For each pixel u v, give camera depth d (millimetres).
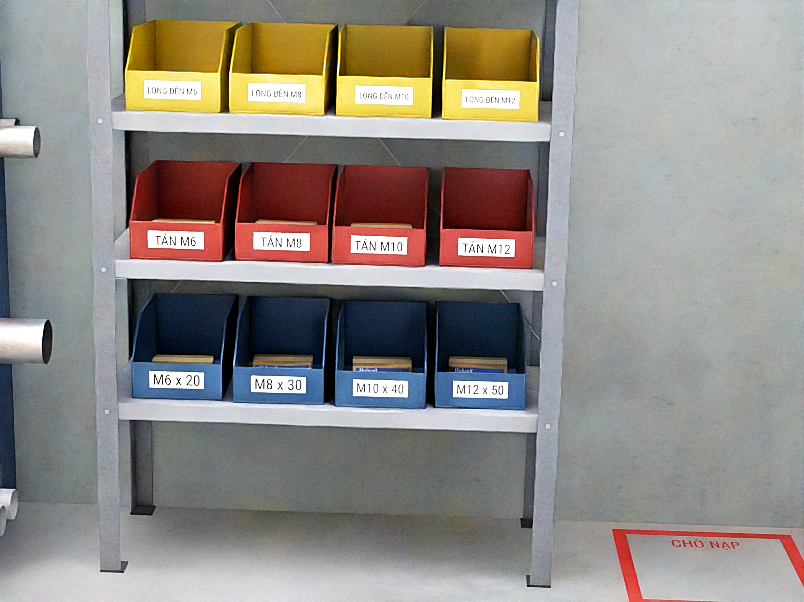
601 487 2992
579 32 2789
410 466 2993
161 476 3013
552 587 2717
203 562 2782
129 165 2861
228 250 2678
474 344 2882
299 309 2869
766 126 2819
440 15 2789
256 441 2990
